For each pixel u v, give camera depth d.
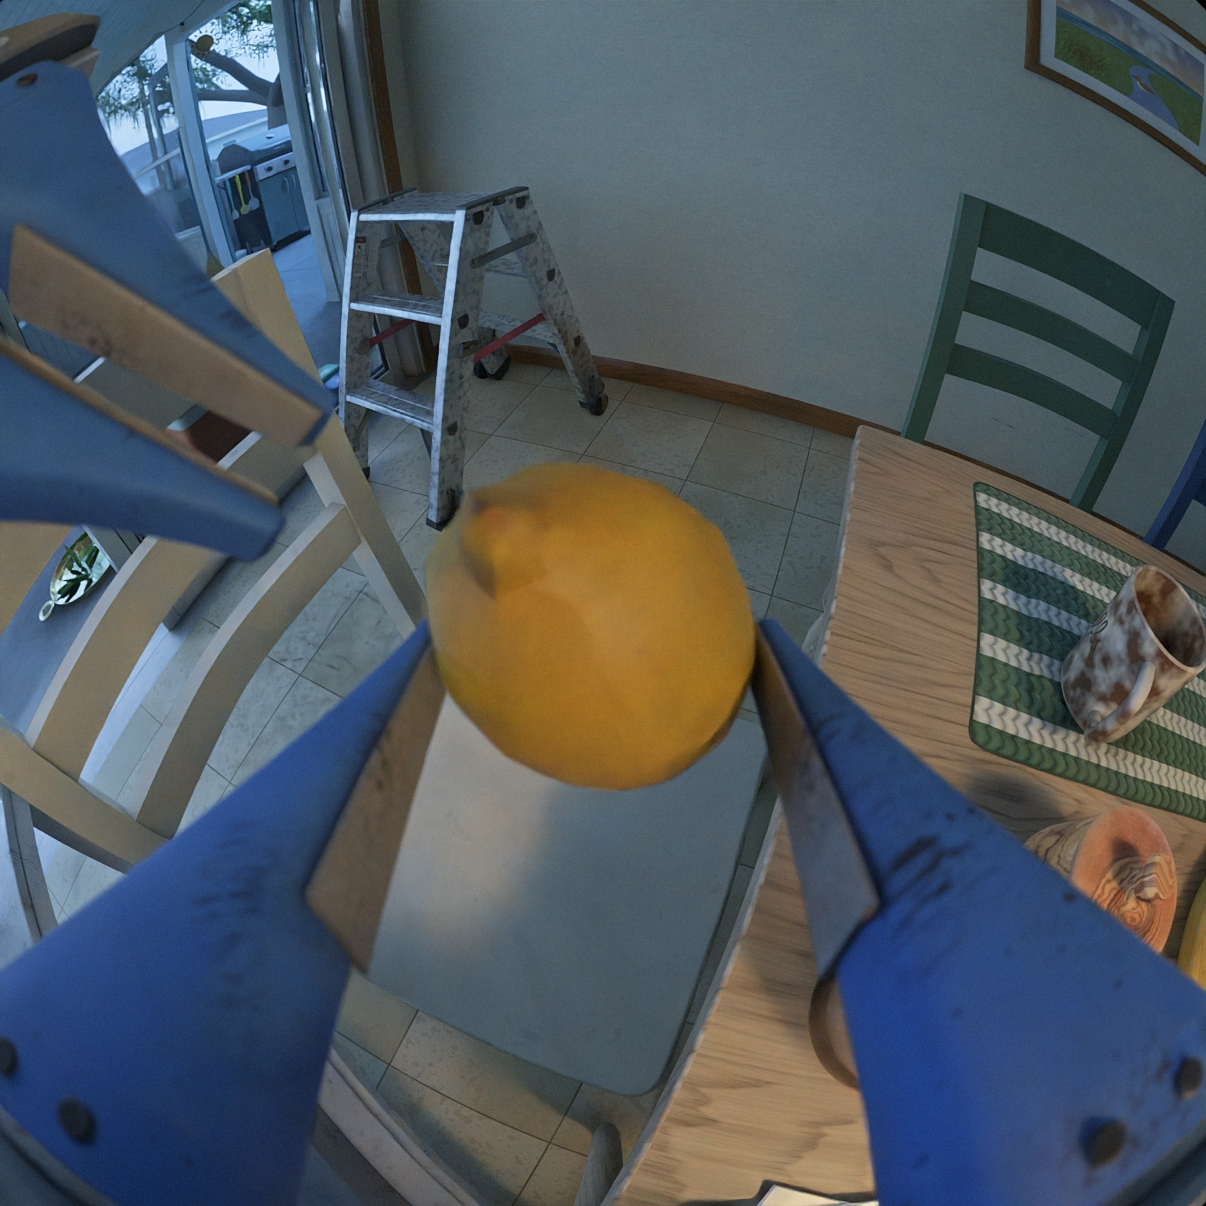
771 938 0.238
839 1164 0.156
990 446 1.455
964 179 0.916
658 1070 0.407
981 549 0.382
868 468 0.440
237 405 0.062
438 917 0.504
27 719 1.099
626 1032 0.433
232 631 0.413
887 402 1.532
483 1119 0.664
